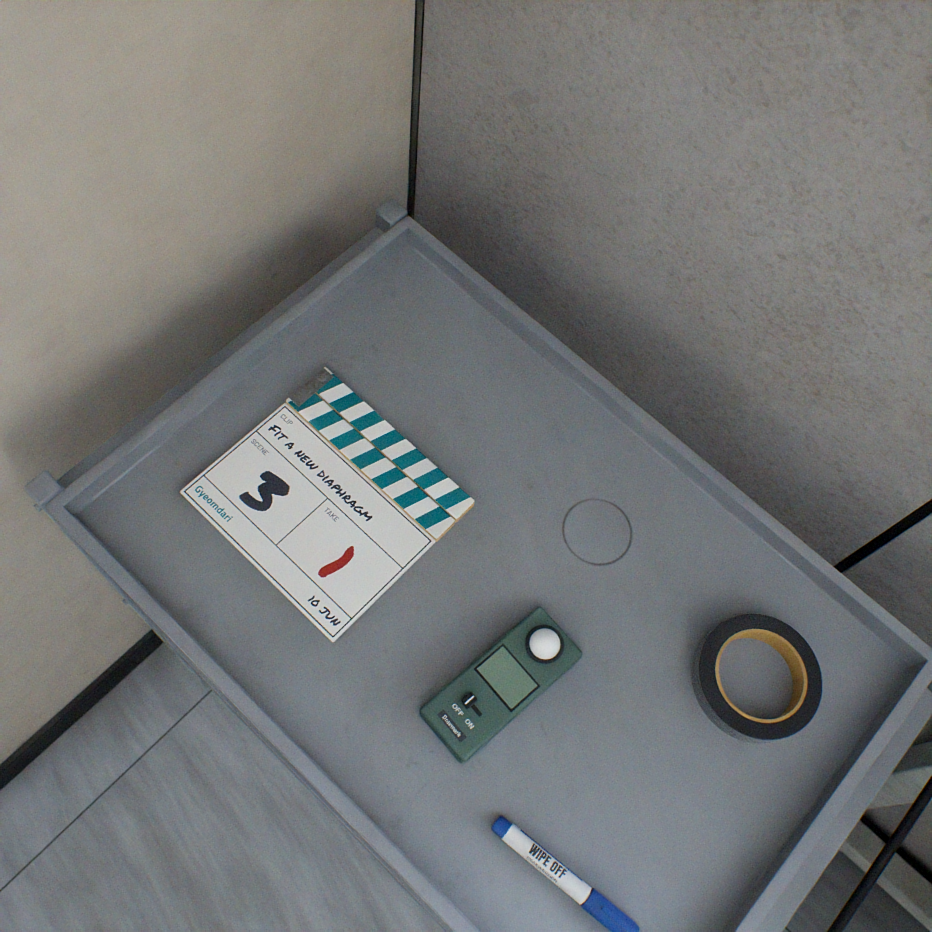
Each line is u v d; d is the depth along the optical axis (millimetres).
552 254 1097
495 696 805
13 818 1505
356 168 1084
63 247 809
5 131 683
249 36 807
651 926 767
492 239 1166
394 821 782
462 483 905
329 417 907
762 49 718
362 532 869
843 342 865
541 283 1155
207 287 1017
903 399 860
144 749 1561
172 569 849
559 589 872
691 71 779
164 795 1536
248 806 1540
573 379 956
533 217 1074
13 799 1515
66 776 1535
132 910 1468
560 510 903
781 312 896
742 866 791
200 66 787
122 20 696
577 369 937
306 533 864
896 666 870
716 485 901
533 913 764
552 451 926
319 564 854
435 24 967
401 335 963
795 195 790
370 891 1506
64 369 924
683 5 741
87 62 697
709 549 900
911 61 643
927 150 679
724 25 727
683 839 795
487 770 804
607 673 845
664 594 878
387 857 748
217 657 822
